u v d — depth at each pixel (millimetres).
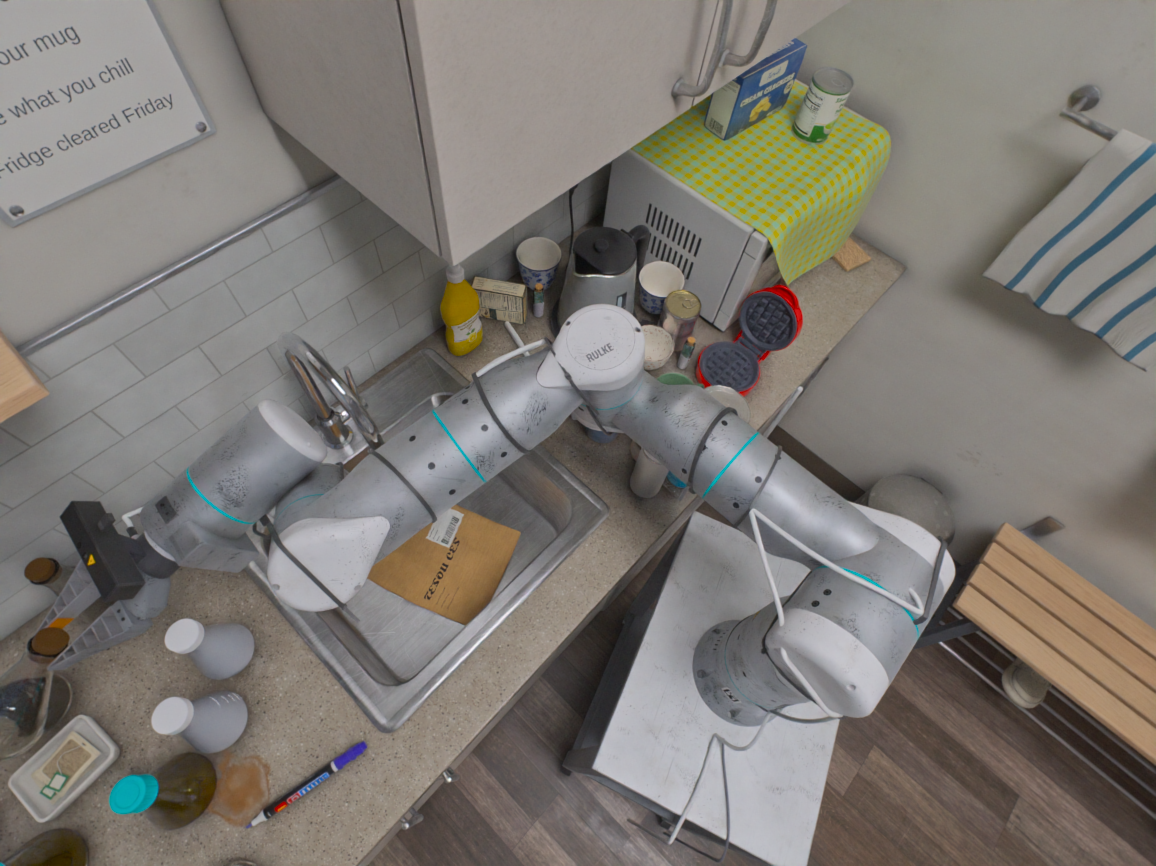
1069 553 1635
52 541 874
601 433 1117
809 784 904
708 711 942
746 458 683
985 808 1719
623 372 660
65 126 577
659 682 957
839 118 1252
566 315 1199
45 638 686
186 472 691
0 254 608
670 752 911
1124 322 1131
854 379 1776
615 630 1880
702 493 717
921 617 600
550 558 1042
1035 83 1066
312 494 693
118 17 554
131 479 909
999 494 1674
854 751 1765
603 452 1149
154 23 577
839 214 1218
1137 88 980
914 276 1447
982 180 1219
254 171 750
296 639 953
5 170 565
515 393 669
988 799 1731
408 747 894
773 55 1121
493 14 456
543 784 1670
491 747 1704
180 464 963
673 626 1000
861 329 1649
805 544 665
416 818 1115
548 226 1318
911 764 1760
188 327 814
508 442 674
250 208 778
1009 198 1205
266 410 691
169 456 935
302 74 579
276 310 907
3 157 558
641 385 749
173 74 615
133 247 700
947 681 1878
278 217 805
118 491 905
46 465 789
